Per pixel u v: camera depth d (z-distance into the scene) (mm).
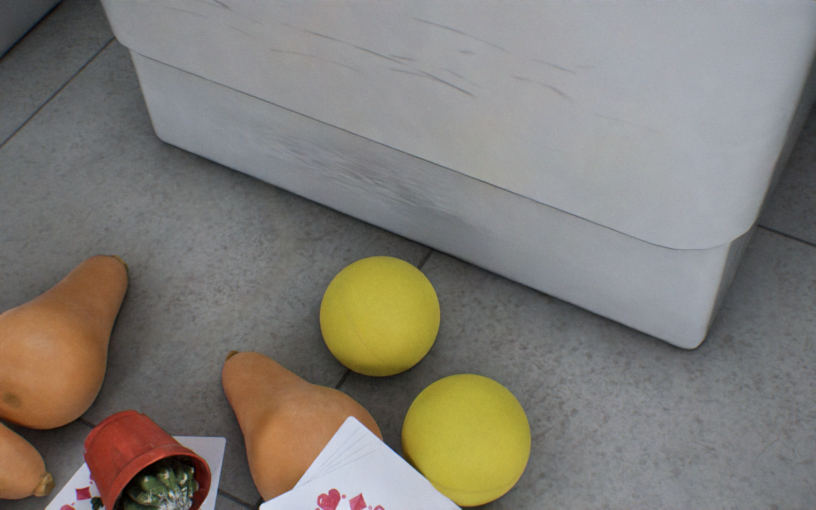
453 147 576
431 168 629
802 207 703
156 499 552
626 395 624
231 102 679
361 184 673
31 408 587
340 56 567
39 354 580
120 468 552
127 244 706
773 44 443
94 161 752
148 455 551
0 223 720
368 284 596
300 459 536
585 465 598
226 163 731
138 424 576
